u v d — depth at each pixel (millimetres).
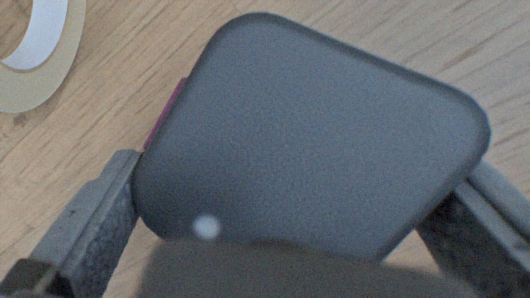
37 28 159
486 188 68
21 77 136
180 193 89
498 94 113
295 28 75
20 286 65
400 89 68
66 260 72
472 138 65
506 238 58
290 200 79
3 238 208
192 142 86
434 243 76
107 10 164
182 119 87
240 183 83
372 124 71
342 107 72
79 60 173
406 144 69
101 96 170
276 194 80
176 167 89
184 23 150
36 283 65
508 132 113
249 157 81
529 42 109
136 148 166
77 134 178
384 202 71
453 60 116
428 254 124
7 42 190
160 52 156
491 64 112
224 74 81
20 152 195
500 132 113
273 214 81
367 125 71
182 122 87
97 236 80
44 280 66
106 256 83
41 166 190
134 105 164
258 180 81
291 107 76
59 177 186
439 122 66
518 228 59
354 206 74
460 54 115
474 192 68
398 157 70
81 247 75
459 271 66
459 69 115
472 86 115
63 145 183
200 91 84
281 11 134
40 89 150
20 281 66
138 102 163
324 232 77
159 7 153
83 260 73
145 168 93
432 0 116
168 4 152
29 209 197
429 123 67
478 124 65
